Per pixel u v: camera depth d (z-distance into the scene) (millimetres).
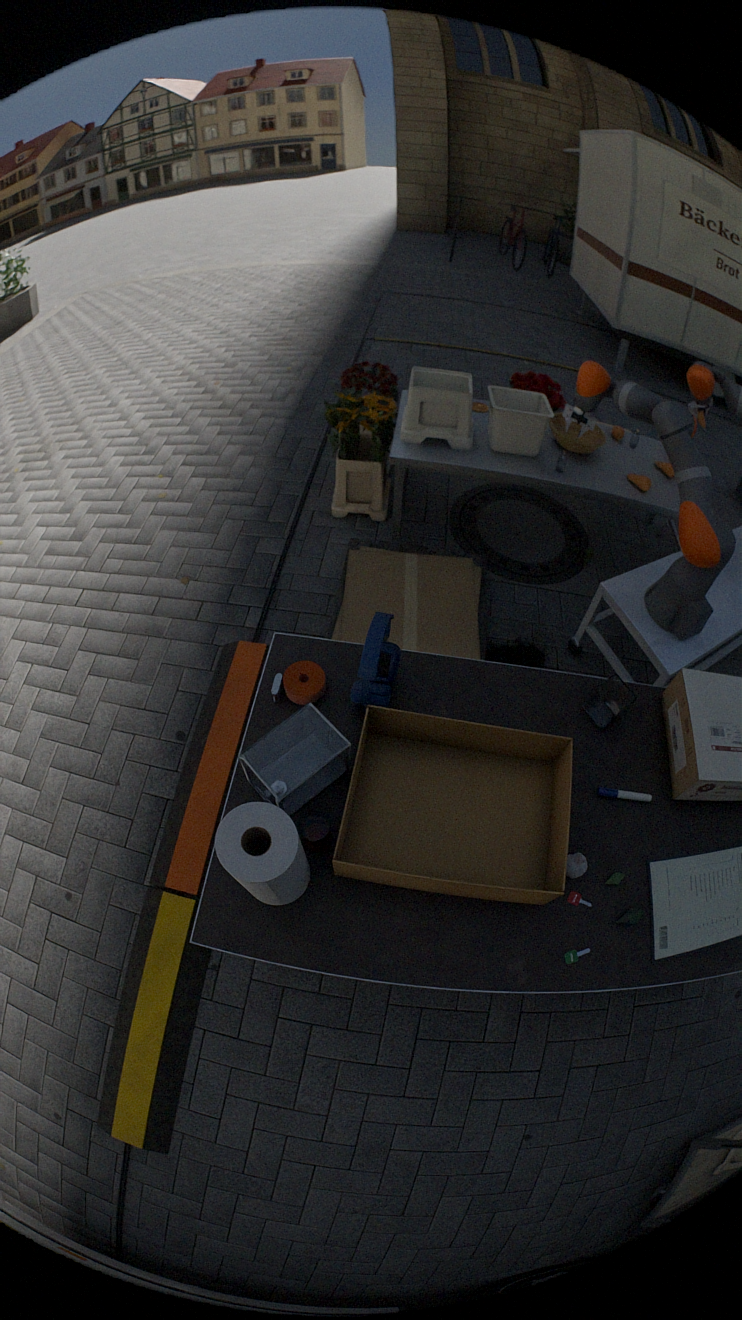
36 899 1602
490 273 5420
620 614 1728
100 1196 885
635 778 1007
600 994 1366
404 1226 887
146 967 1448
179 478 2859
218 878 939
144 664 2160
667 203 2082
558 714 1103
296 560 2449
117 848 1729
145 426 3235
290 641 1232
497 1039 1326
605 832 949
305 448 2956
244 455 2953
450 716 1113
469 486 2729
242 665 2078
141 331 4424
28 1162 911
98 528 2663
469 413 1936
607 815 969
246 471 2854
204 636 2228
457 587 2112
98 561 2520
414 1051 1332
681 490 1412
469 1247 760
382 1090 1253
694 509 1354
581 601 2276
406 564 2187
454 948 851
